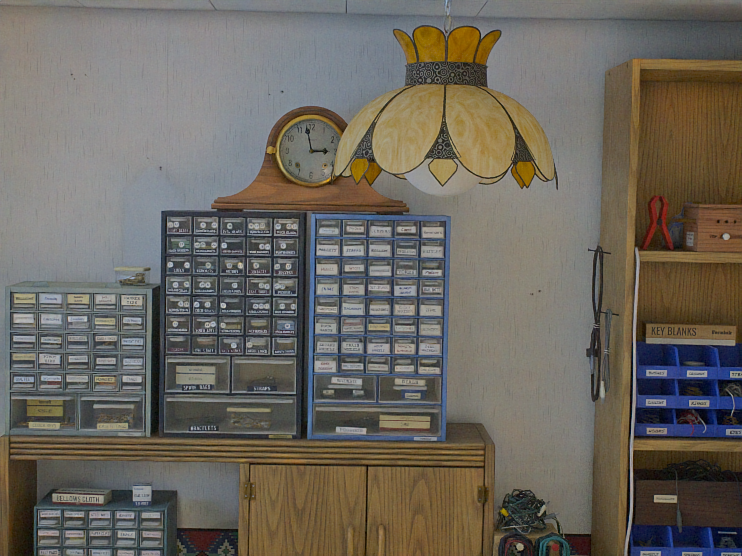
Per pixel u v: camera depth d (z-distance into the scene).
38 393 3.095
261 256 2.911
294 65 3.159
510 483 3.231
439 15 3.140
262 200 2.932
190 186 3.171
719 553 2.935
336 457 2.916
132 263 3.180
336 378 2.930
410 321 3.102
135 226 3.174
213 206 2.923
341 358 3.104
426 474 2.923
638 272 2.856
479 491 2.926
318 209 2.936
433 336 2.929
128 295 3.021
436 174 2.447
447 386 3.213
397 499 2.925
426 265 2.948
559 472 3.232
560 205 3.192
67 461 3.206
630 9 2.994
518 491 2.999
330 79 3.162
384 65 3.163
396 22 3.157
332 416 3.112
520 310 3.206
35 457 2.902
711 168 3.153
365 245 3.072
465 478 2.925
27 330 2.911
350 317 2.930
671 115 3.143
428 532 2.931
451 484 2.925
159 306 3.034
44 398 3.018
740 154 3.152
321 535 2.926
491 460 2.923
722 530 3.080
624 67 2.921
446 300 2.924
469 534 2.933
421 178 2.610
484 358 3.211
